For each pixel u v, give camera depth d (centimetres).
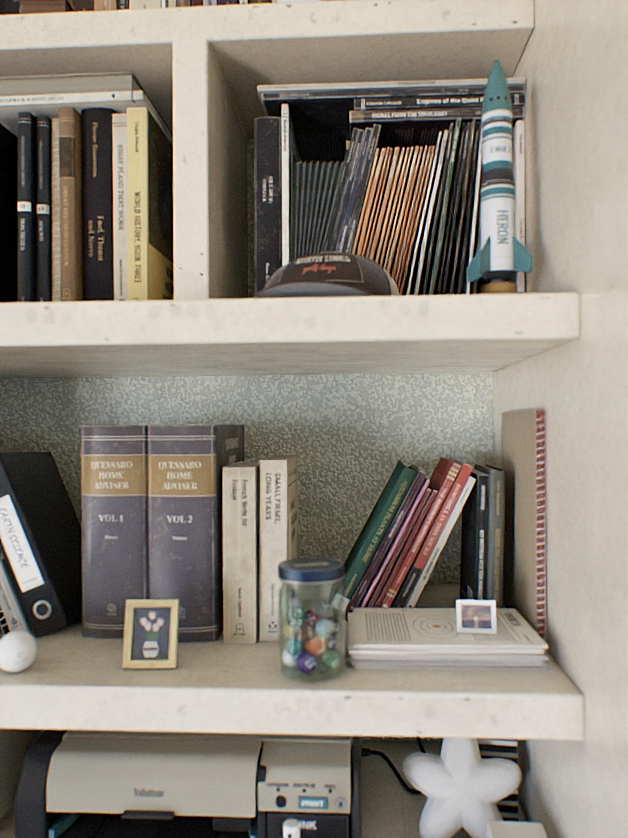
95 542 84.5
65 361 87.3
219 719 68.3
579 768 68.0
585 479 65.5
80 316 69.5
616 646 57.8
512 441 92.4
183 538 82.7
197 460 82.9
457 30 83.6
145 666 73.8
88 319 69.5
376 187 91.4
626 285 55.0
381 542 90.8
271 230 90.6
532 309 66.8
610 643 59.2
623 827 56.5
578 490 67.7
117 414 116.1
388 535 90.4
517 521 89.4
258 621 84.2
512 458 92.4
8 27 86.9
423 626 80.3
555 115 74.6
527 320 66.8
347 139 102.2
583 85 65.2
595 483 62.7
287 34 84.7
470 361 91.2
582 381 66.2
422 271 99.0
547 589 79.3
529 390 87.1
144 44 86.2
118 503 84.2
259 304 68.4
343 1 84.3
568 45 69.8
